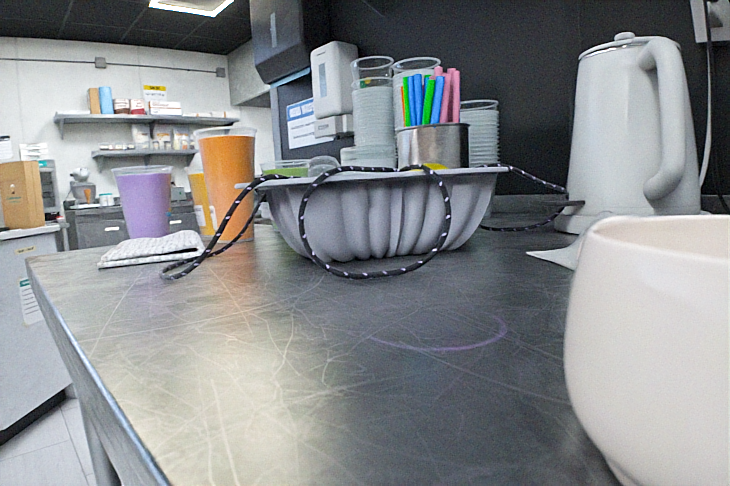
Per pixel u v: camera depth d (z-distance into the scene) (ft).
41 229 6.004
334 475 0.349
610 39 2.181
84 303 1.017
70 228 12.976
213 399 0.497
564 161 2.518
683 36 1.876
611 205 1.478
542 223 1.735
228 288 1.079
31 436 5.612
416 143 1.997
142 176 2.083
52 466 4.923
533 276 0.986
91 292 1.139
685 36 1.868
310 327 0.733
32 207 6.071
